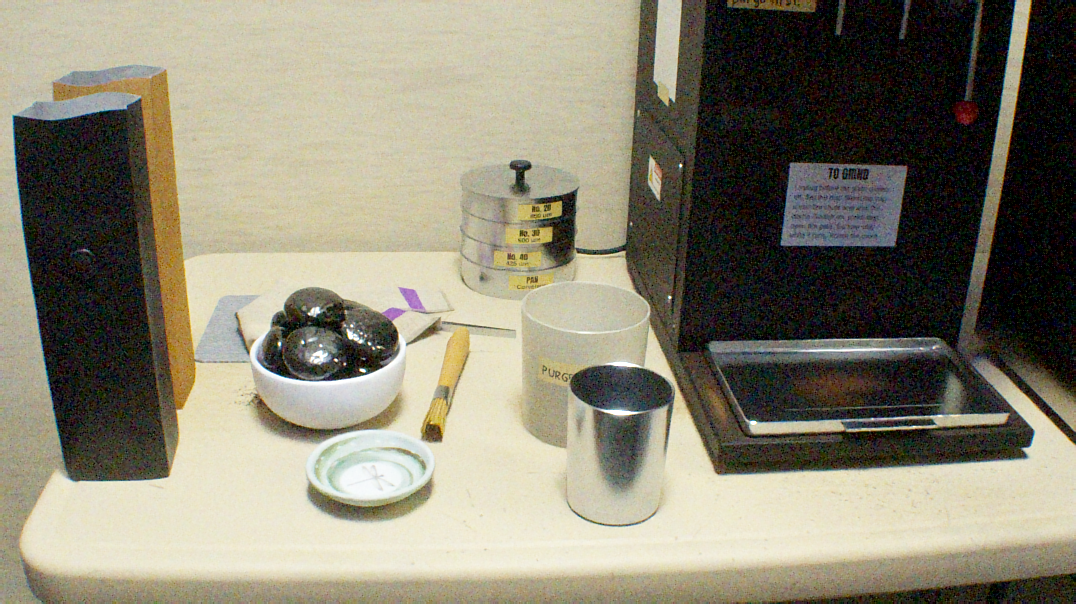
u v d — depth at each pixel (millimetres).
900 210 903
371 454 801
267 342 830
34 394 1292
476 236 1101
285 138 1195
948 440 814
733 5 818
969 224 916
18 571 1401
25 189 667
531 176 1131
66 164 664
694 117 864
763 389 871
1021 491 790
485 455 826
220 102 1170
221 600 685
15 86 1134
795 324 939
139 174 715
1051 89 880
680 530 740
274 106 1178
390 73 1177
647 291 1072
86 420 738
